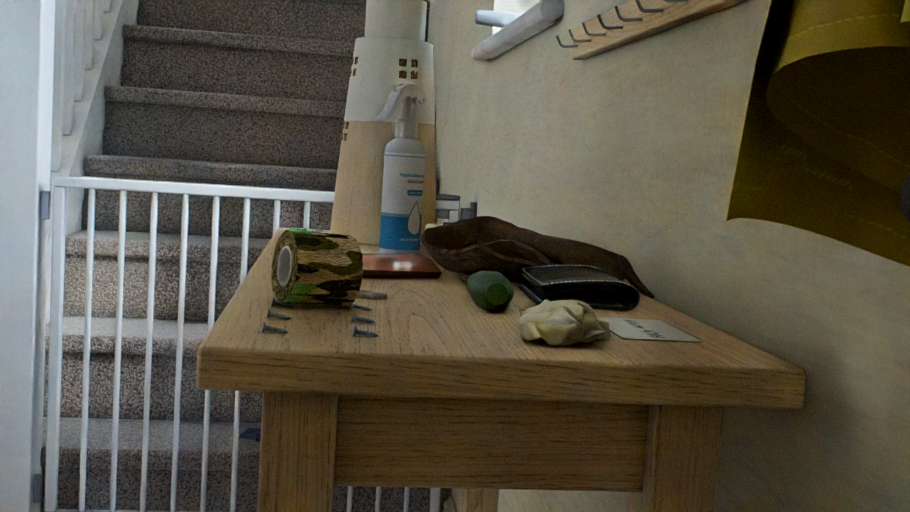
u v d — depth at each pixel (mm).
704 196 840
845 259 606
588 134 1231
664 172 943
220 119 3002
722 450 774
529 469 628
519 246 931
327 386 557
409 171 1053
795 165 421
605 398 579
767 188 423
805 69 392
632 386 580
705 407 625
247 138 3018
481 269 886
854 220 407
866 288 581
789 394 594
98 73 2869
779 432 681
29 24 1970
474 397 569
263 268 907
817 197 420
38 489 2072
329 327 630
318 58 3241
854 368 590
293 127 3033
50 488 2071
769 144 416
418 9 1223
